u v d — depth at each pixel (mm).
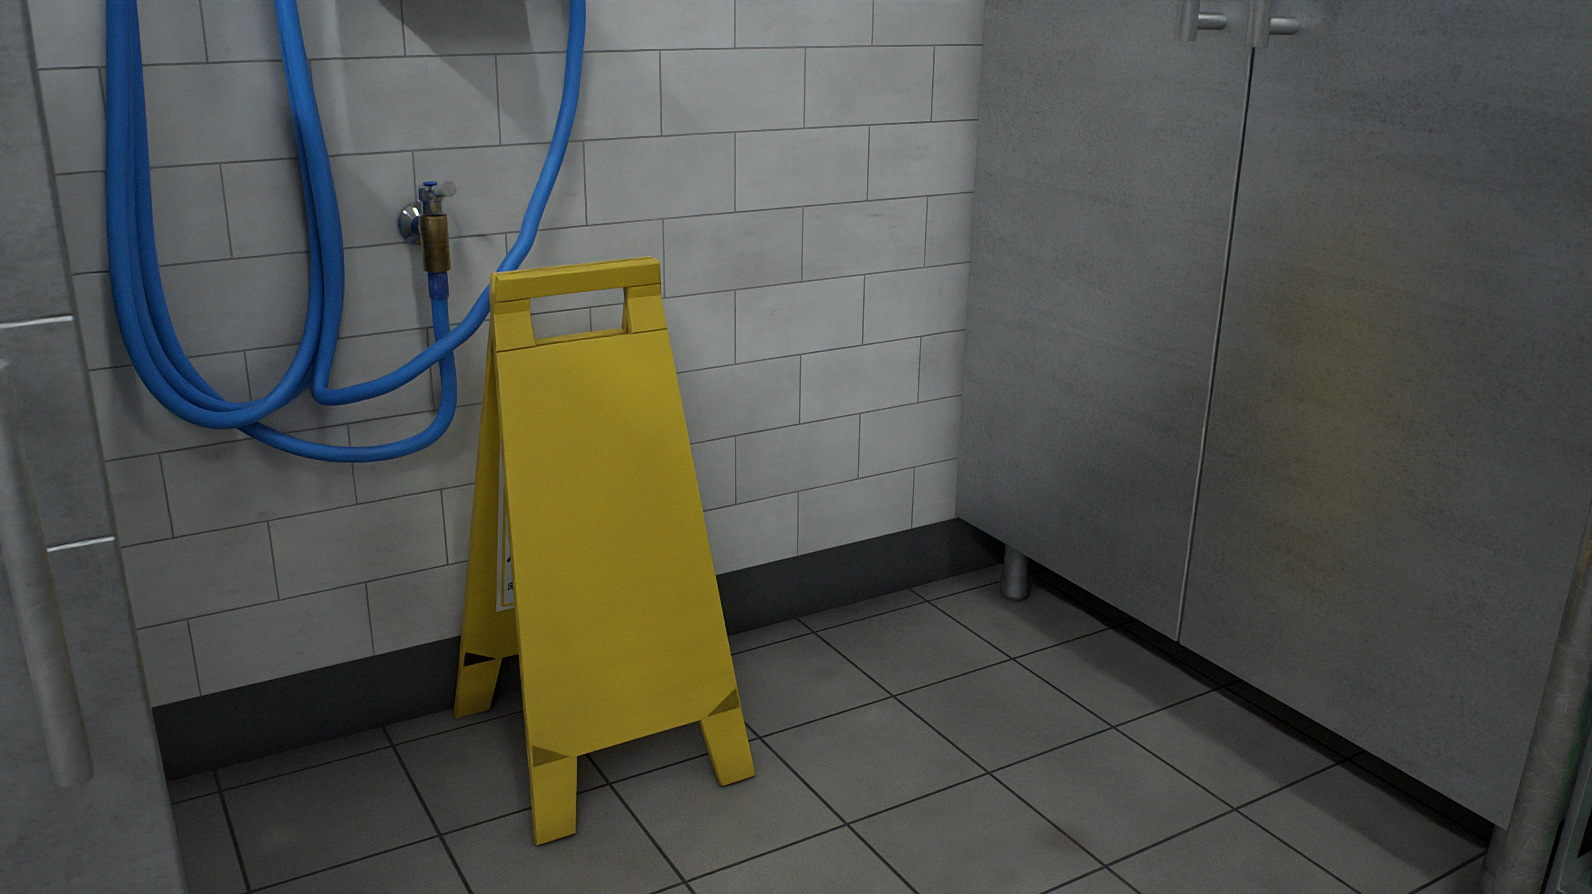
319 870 1343
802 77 1625
